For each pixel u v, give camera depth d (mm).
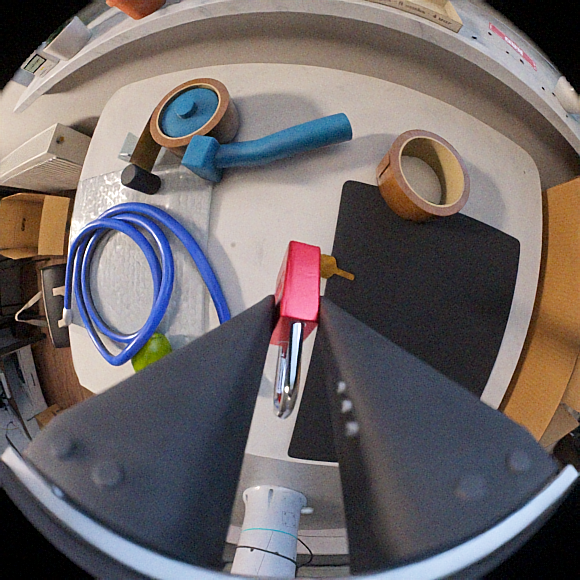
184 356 53
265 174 255
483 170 230
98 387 317
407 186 196
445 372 267
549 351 226
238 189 259
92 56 141
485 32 85
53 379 1237
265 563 215
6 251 649
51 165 435
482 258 244
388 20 120
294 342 100
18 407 885
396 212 241
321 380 278
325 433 289
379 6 103
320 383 279
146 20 116
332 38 212
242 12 137
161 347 247
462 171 190
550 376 206
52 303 874
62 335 912
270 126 246
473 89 207
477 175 232
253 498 395
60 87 211
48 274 852
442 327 259
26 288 1150
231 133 233
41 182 605
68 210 882
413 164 240
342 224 253
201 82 190
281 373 118
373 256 255
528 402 243
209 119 202
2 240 642
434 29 105
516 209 231
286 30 206
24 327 1016
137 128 254
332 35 205
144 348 235
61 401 1265
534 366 258
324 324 92
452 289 253
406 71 242
